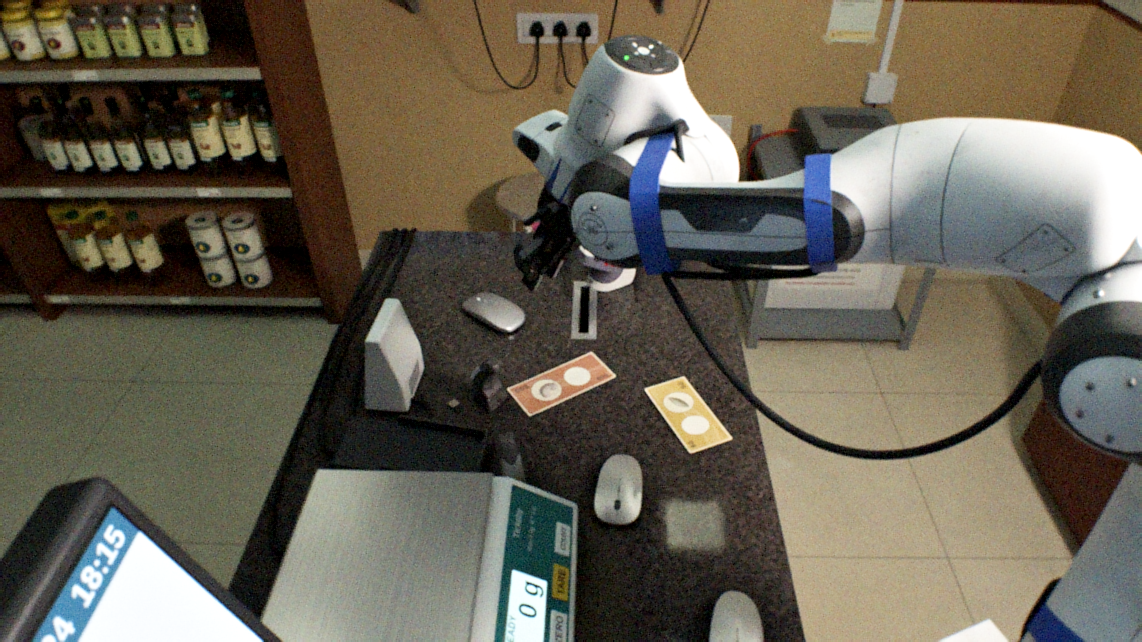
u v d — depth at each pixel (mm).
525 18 2309
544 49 2375
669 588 860
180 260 2781
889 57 2343
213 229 2526
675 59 679
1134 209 458
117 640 387
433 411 1082
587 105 695
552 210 795
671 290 634
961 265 531
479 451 983
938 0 2246
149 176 2392
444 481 847
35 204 2585
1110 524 564
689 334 1214
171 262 2771
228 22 2330
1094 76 2247
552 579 807
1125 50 2108
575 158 742
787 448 2208
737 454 1016
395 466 966
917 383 2419
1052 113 2454
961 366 2481
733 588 859
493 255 1395
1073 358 451
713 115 2495
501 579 773
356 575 753
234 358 2531
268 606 726
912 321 2467
